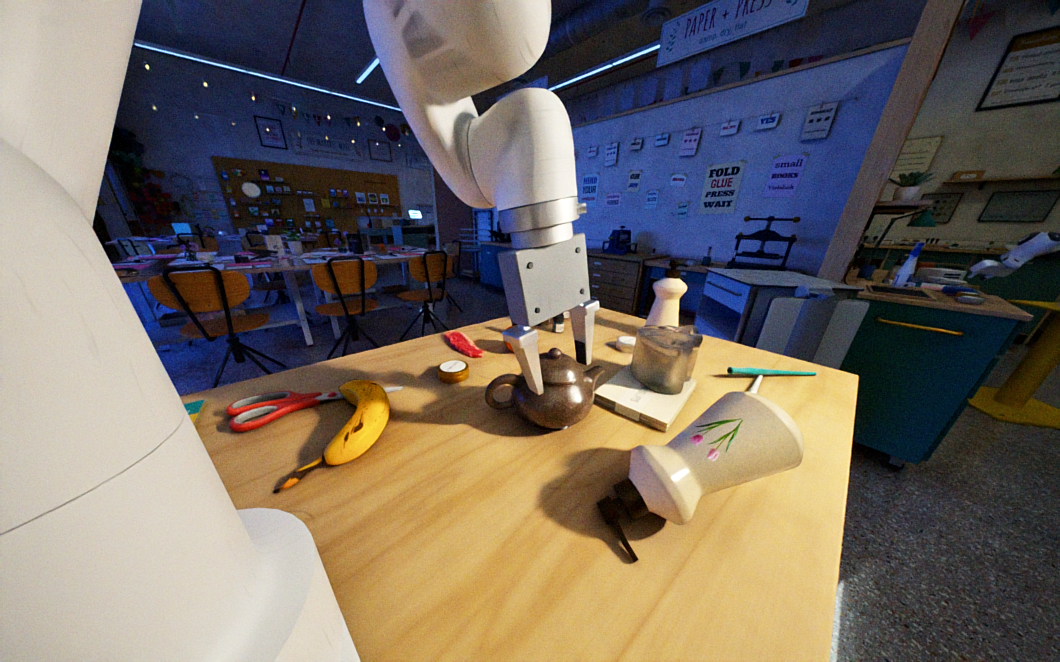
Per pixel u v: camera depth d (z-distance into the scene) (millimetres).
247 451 328
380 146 7660
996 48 3046
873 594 948
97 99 143
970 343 1169
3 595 74
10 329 68
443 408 409
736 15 2377
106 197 4529
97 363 83
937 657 812
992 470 1445
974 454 1545
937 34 1345
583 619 196
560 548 238
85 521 83
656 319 647
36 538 76
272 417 372
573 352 592
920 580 988
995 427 1760
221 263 2153
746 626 194
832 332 1164
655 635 189
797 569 227
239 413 378
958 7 1294
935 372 1249
